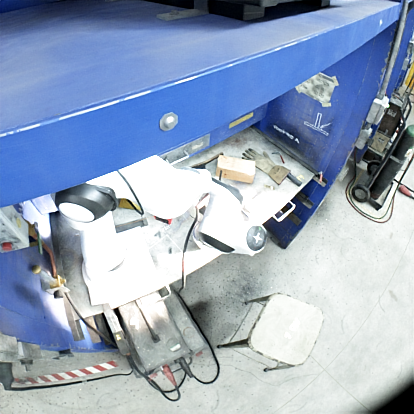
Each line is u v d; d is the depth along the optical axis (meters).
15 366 0.499
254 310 0.908
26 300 0.360
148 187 0.370
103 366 0.632
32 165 0.117
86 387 0.478
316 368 0.386
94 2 0.730
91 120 0.125
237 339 0.749
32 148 0.113
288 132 1.148
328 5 0.403
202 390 0.464
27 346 0.229
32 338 0.263
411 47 1.174
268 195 0.930
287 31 0.236
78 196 0.324
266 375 0.468
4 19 0.638
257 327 0.545
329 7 0.380
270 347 0.440
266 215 0.841
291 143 1.138
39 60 0.213
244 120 1.189
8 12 0.891
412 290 0.480
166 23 0.314
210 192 0.523
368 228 1.148
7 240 0.373
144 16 0.382
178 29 0.276
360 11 0.343
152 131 0.149
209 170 1.141
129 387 0.507
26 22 0.488
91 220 0.340
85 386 0.483
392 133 1.524
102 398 0.418
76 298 0.570
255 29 0.251
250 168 1.015
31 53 0.240
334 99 0.851
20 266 0.438
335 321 0.630
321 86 0.906
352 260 0.978
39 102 0.134
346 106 0.797
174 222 0.881
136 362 0.553
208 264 1.287
